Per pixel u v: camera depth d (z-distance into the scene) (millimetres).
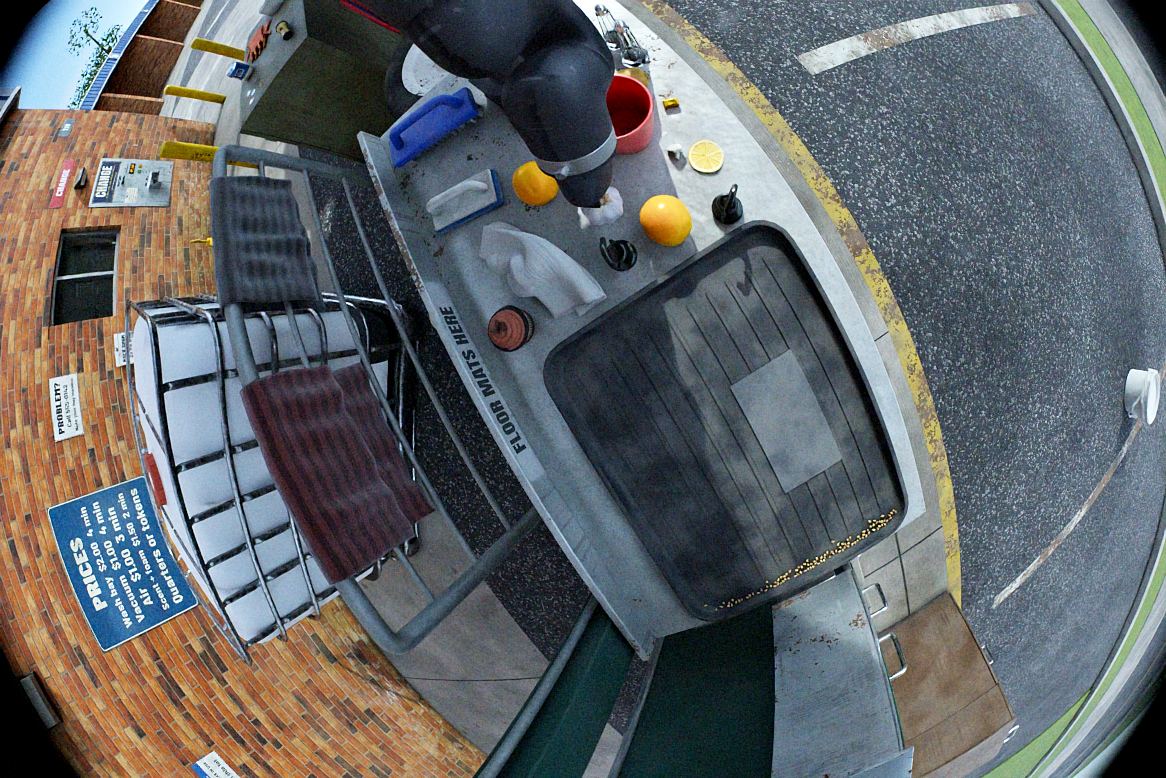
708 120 512
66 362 698
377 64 1035
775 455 541
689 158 527
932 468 1101
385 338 1489
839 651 369
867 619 389
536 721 395
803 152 1131
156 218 1684
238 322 543
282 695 1283
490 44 206
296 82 825
